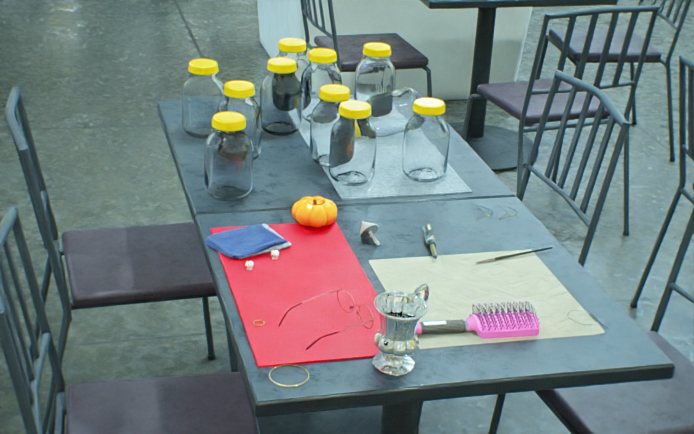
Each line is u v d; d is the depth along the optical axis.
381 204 2.760
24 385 2.072
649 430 2.488
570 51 5.041
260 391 2.022
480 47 5.020
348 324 2.236
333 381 2.062
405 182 2.877
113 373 3.440
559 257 2.553
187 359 3.526
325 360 2.118
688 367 2.725
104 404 2.470
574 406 2.552
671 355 2.769
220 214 2.664
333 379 2.067
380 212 2.718
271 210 2.709
